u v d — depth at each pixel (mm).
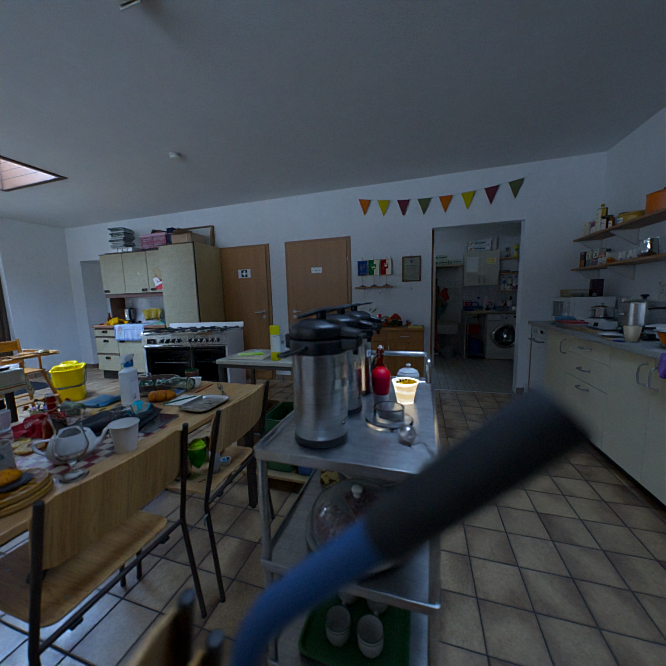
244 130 2467
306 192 3958
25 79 1843
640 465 1718
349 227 3913
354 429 886
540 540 1470
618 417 1913
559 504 1714
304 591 178
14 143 2562
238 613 1169
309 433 776
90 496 738
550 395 128
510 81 1985
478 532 1530
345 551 168
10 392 2293
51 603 788
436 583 660
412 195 3632
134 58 1709
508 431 133
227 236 4475
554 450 124
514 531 1530
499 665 982
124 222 5029
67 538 712
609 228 2584
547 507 1693
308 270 4128
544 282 3345
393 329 3530
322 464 698
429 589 672
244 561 1401
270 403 2246
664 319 2047
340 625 926
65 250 5508
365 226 3849
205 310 4254
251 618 198
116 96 2018
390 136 2627
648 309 2057
